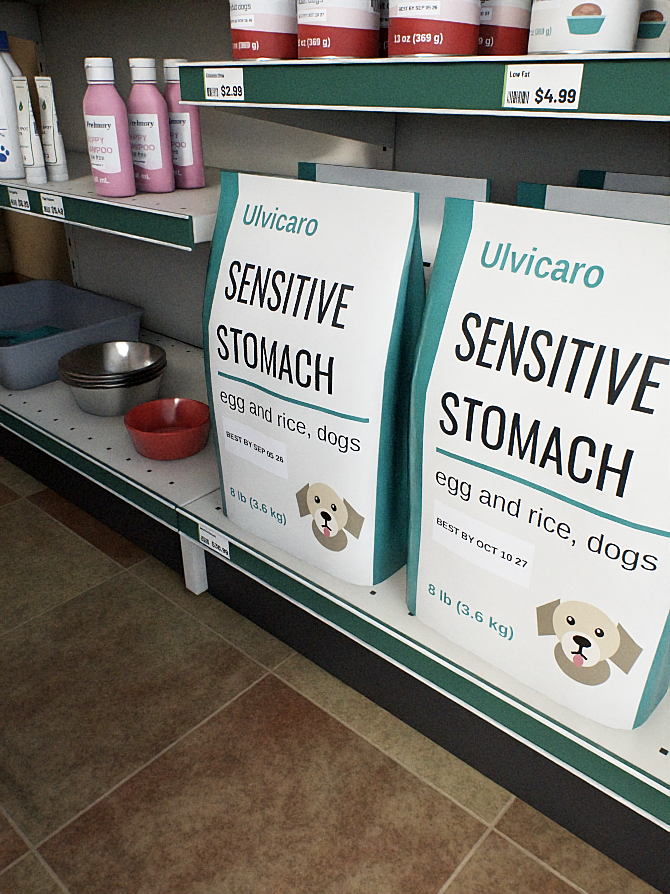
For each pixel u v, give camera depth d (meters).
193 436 1.030
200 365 1.384
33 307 1.610
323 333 0.685
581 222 0.528
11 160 1.097
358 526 0.746
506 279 0.571
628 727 0.610
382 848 0.676
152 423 1.111
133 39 1.291
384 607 0.752
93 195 0.961
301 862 0.664
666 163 0.782
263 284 0.733
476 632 0.678
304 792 0.729
